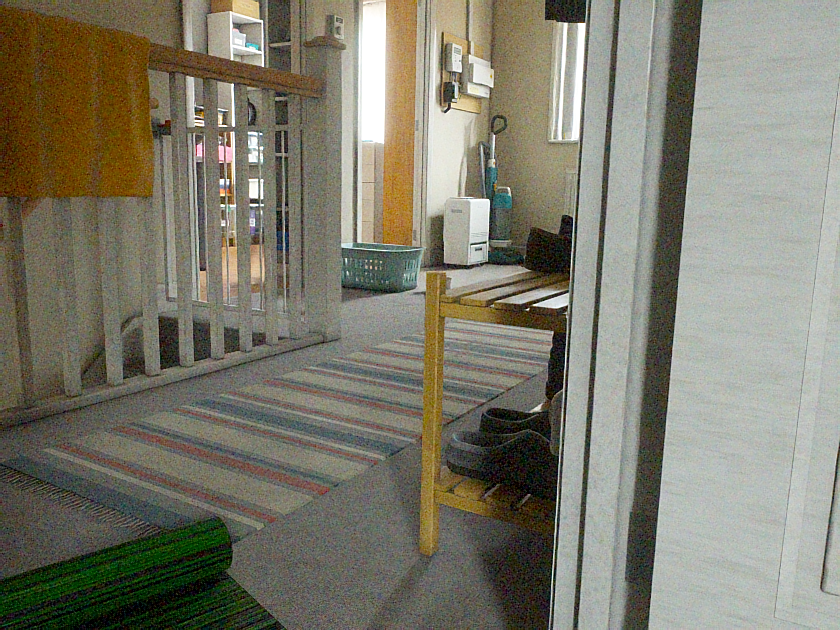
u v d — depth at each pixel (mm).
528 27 5470
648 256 674
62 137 1712
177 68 1980
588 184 695
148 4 2975
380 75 6343
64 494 1328
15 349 1704
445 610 999
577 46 5361
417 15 4880
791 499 603
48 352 2769
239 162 2240
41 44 1639
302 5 3788
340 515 1277
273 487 1375
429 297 1075
